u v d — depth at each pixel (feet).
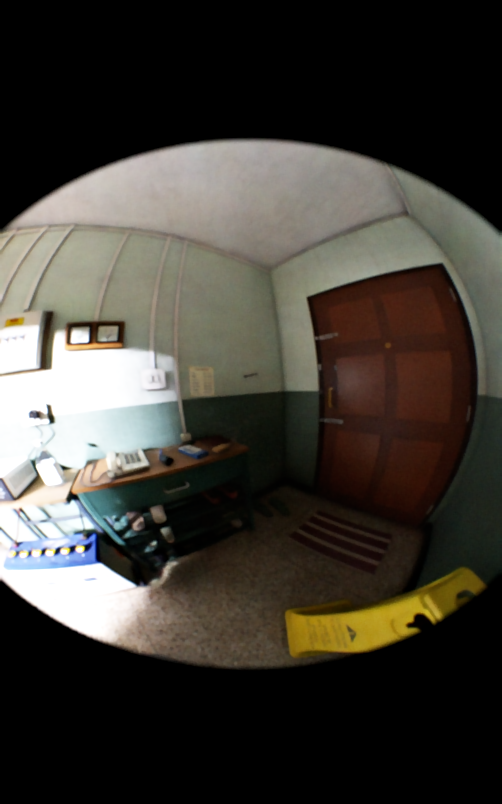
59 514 1.318
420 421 2.150
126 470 1.629
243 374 3.743
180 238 2.132
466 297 0.919
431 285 1.314
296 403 4.383
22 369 1.079
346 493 3.407
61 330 1.444
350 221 1.411
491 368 0.922
